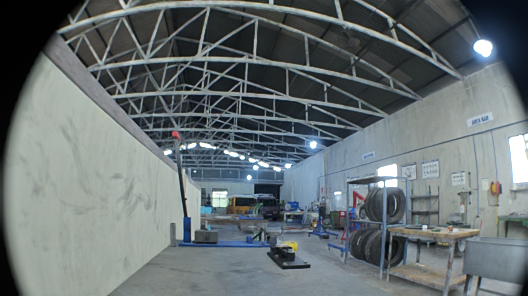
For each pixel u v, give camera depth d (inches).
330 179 507.29
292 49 246.48
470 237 80.42
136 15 185.85
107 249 16.49
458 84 173.43
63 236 10.03
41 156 7.71
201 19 218.96
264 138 607.39
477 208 164.17
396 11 137.20
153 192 32.08
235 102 412.03
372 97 286.99
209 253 37.37
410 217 267.28
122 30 199.02
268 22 201.14
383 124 321.97
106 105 14.90
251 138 637.23
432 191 230.17
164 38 248.58
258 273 26.91
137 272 22.90
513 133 114.45
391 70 216.23
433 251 187.54
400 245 132.81
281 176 879.01
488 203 150.24
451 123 194.39
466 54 135.61
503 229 129.59
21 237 6.01
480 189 160.79
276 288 21.68
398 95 257.83
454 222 166.16
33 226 7.11
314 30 203.50
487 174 151.42
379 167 338.00
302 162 687.62
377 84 220.14
